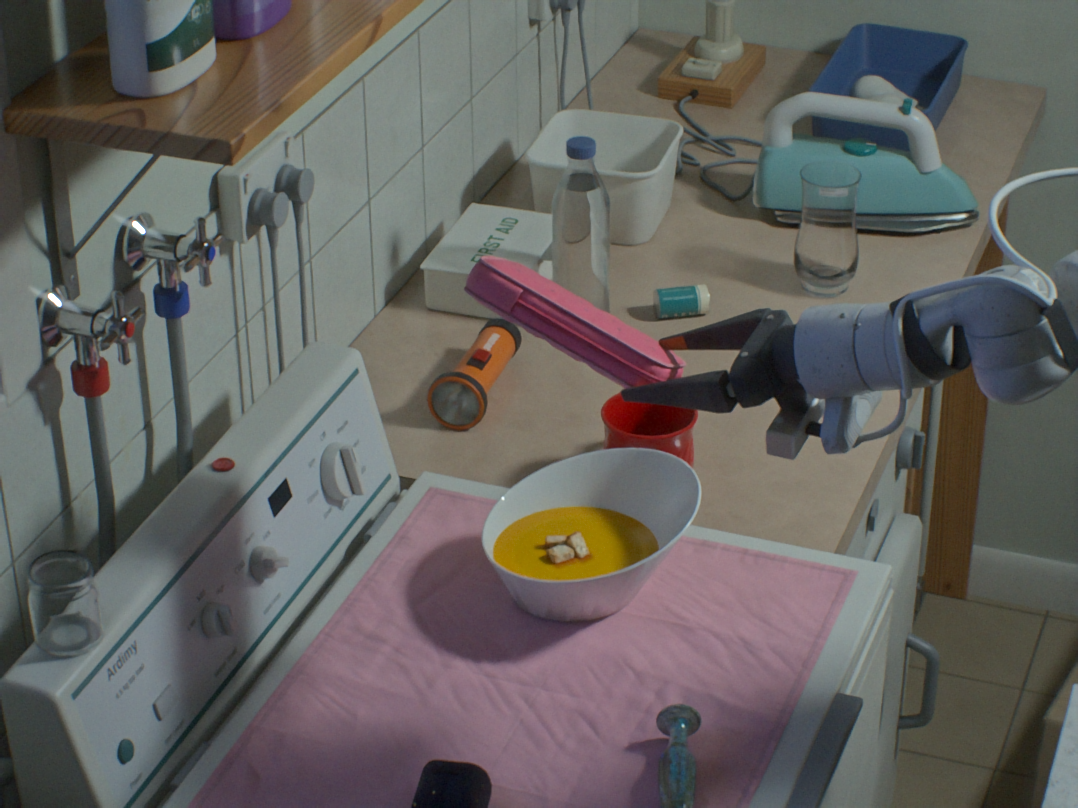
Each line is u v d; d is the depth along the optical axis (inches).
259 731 77.66
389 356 101.88
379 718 78.24
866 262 109.06
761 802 74.29
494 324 100.46
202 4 72.51
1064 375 67.74
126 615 75.19
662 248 110.45
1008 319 66.69
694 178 117.07
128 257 81.71
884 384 70.01
